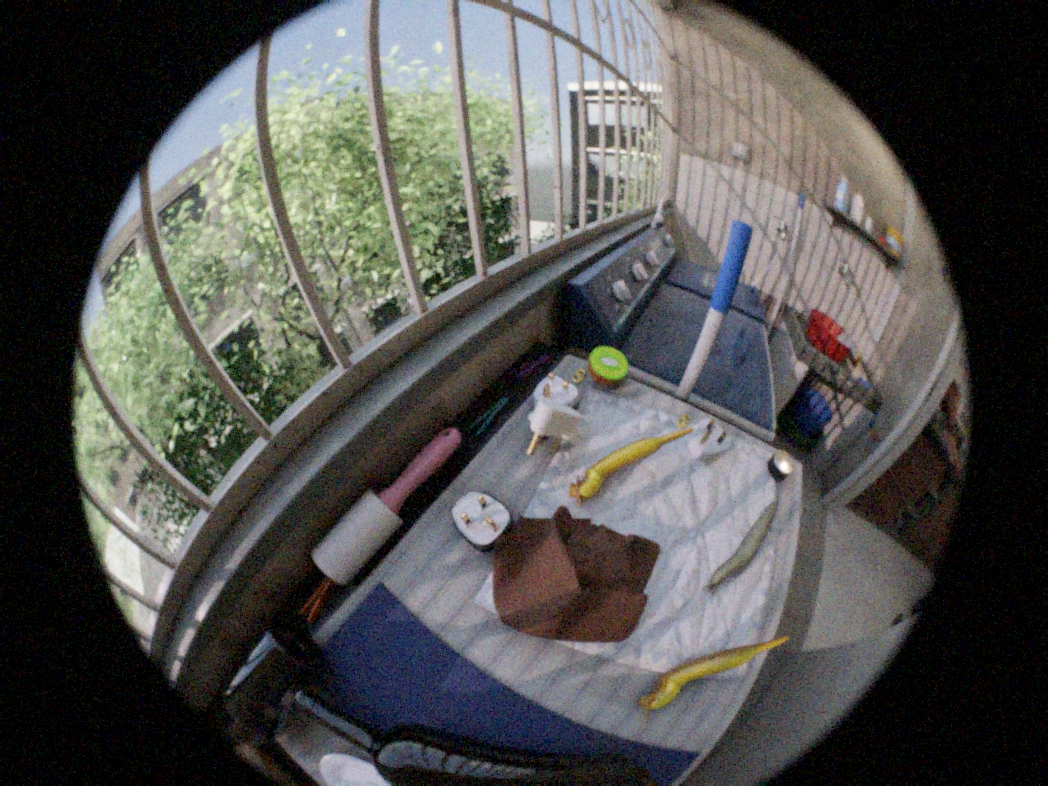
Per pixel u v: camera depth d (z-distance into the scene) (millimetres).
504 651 182
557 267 459
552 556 206
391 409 264
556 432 289
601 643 179
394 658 168
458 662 171
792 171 548
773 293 1096
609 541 229
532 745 110
